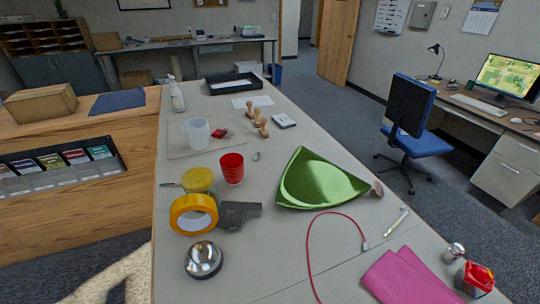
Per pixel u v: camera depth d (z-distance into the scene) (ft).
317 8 22.855
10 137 2.963
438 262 1.543
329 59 14.111
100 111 3.444
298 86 13.719
